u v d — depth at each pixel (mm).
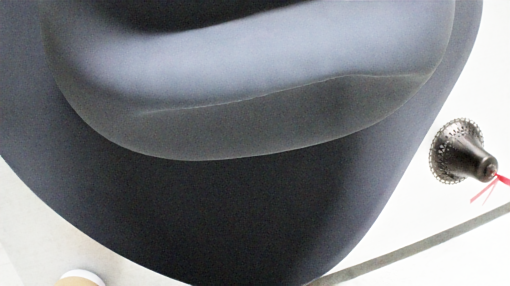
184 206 268
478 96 330
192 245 263
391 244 359
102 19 131
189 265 258
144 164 265
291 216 271
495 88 330
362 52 133
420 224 358
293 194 274
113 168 266
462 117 332
